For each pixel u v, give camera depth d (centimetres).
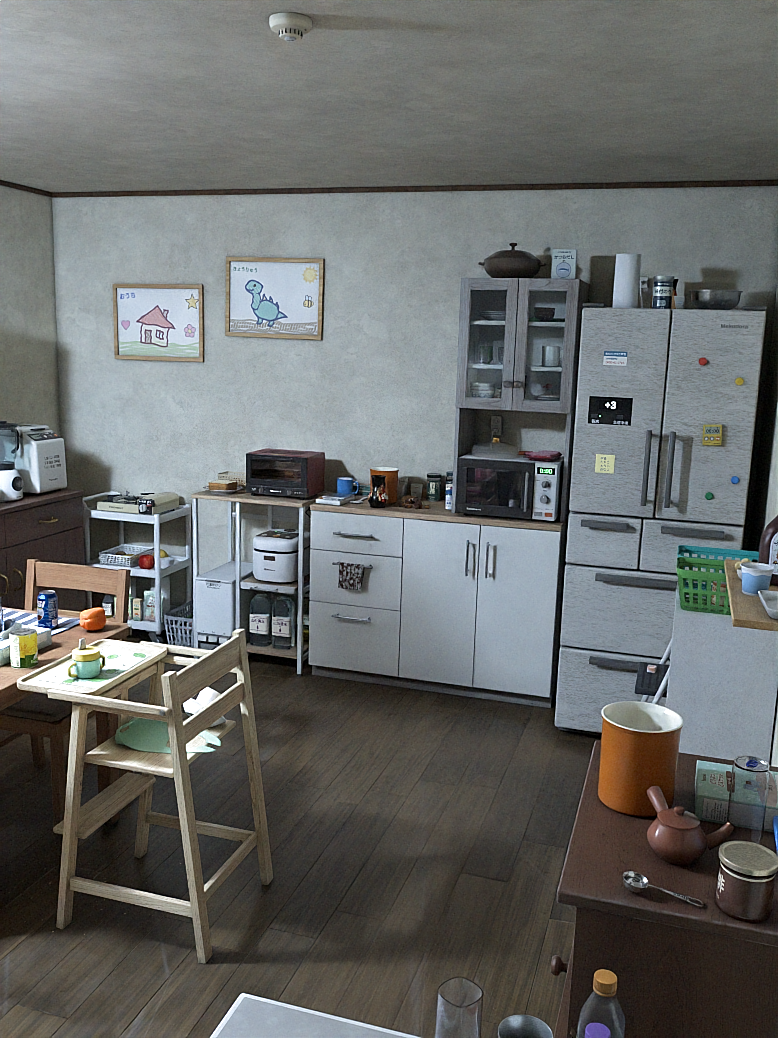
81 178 467.7
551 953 265.0
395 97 292.9
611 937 144.2
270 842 318.6
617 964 144.7
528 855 315.5
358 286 477.3
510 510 429.8
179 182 470.6
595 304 375.2
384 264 471.4
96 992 243.7
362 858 310.6
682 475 375.9
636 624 391.6
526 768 380.2
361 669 463.2
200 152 391.3
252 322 497.1
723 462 370.5
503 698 450.2
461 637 444.8
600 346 376.8
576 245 442.6
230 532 516.1
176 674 247.2
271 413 503.5
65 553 484.8
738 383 362.9
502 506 430.7
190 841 250.8
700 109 296.0
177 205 499.0
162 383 519.8
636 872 146.8
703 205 423.5
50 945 261.7
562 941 270.5
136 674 281.7
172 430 522.9
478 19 220.0
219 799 347.0
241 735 403.2
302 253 483.1
